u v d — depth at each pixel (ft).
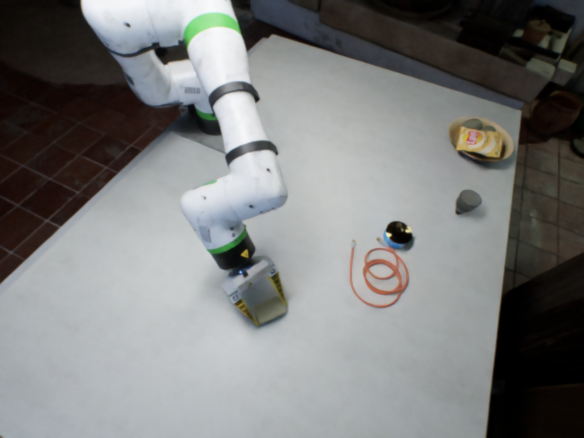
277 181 2.011
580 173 7.660
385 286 2.977
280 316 2.769
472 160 3.954
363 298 2.901
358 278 3.005
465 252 3.227
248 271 2.280
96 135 7.430
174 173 3.570
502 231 3.395
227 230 2.140
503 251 3.260
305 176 3.656
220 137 3.865
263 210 2.064
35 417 2.278
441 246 3.250
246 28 10.435
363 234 3.275
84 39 9.535
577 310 3.160
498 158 3.865
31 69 8.613
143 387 2.418
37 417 2.279
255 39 10.100
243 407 2.385
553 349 3.350
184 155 3.726
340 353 2.632
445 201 3.574
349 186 3.613
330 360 2.598
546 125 8.003
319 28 9.653
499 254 3.237
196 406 2.371
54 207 6.299
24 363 2.460
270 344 2.639
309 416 2.377
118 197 3.350
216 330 2.675
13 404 2.313
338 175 3.693
